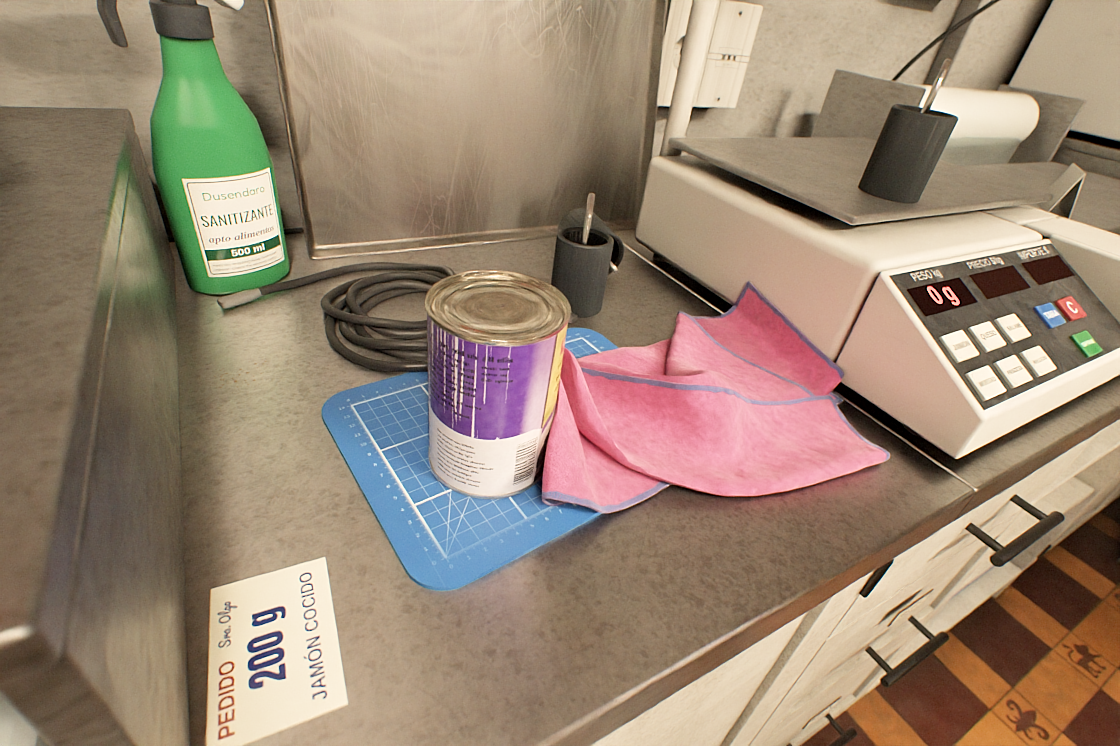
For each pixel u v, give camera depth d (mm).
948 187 558
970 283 444
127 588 176
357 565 279
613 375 392
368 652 244
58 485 144
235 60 502
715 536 322
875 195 488
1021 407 398
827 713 907
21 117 383
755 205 498
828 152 631
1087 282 520
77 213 272
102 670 143
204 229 432
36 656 117
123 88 475
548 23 584
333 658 240
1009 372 398
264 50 509
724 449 368
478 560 286
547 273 585
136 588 185
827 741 1089
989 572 1339
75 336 193
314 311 468
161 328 350
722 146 586
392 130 548
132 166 382
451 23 537
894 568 496
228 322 439
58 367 179
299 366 404
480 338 257
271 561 275
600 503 319
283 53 480
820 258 448
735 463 370
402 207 582
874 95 761
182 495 300
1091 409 494
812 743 1082
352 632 251
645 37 646
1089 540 1636
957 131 850
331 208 547
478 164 605
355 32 501
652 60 658
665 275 618
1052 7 976
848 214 436
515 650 253
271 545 282
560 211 679
